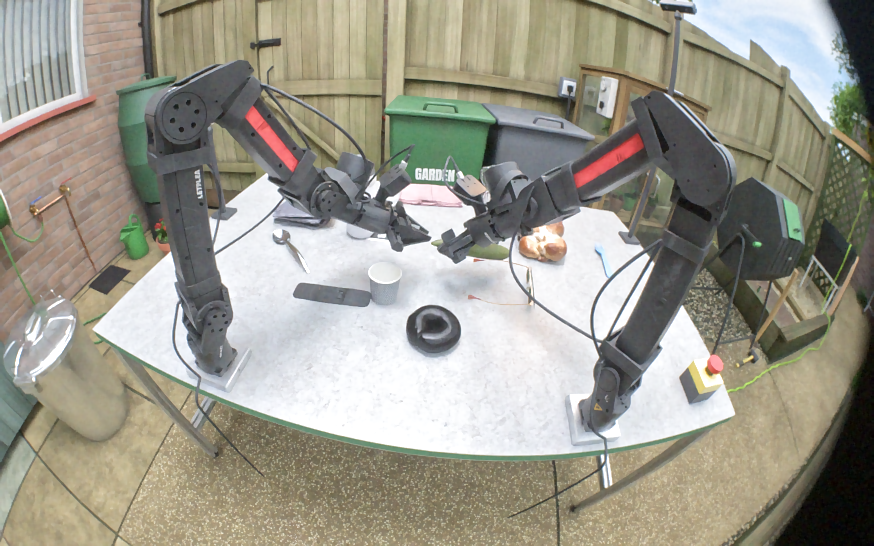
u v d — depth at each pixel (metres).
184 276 0.334
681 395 0.330
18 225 0.951
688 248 0.197
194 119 0.266
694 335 0.437
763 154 1.170
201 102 0.265
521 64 1.566
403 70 1.652
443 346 0.471
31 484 0.367
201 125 0.275
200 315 0.359
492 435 0.355
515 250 0.744
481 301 0.591
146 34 1.609
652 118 0.215
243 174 2.270
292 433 0.956
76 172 1.370
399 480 0.818
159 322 0.505
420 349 0.487
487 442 0.346
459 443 0.349
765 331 0.865
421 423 0.379
